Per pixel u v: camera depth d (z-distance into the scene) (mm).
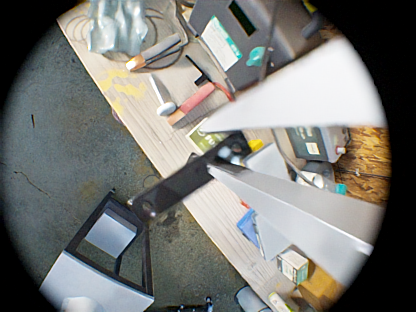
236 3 235
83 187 1189
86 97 1125
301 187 53
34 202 1072
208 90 380
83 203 1200
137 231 1137
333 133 392
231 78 408
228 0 243
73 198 1173
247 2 221
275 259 588
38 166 1063
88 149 1174
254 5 217
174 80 402
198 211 462
